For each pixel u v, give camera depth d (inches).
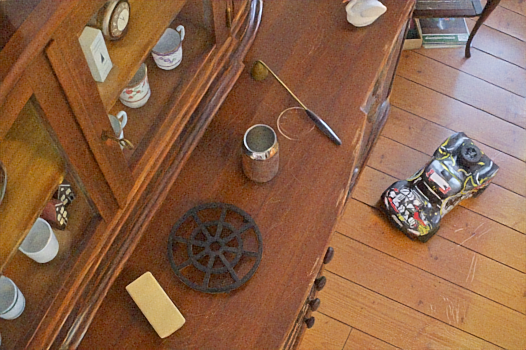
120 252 44.95
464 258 88.87
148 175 44.18
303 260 45.47
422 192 88.65
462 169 89.16
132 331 43.21
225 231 46.39
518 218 91.46
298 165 48.71
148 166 44.03
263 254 45.64
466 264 88.48
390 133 97.56
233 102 51.10
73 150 33.50
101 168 37.09
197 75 45.89
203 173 48.40
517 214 91.74
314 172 48.45
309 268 45.20
